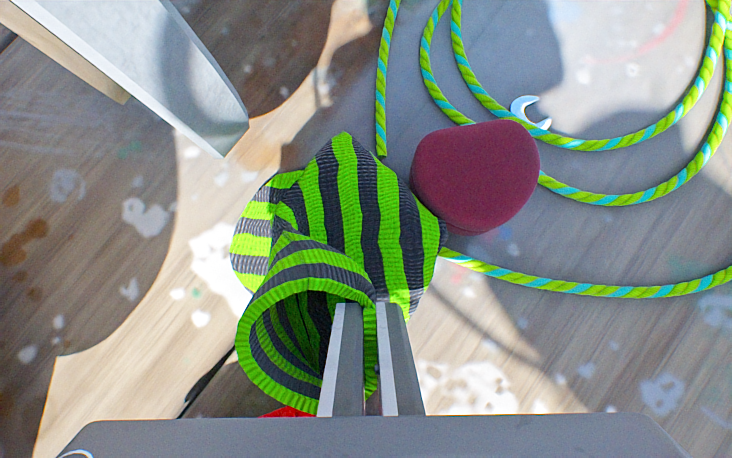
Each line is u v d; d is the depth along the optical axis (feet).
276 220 0.468
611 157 0.600
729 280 0.543
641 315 0.555
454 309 0.570
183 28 0.228
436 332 0.566
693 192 0.583
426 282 0.509
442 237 0.494
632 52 0.630
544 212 0.589
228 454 0.169
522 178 0.469
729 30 0.606
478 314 0.567
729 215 0.574
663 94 0.614
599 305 0.560
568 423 0.179
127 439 0.178
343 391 0.253
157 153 0.643
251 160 0.631
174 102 0.254
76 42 0.191
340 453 0.167
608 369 0.544
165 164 0.638
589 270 0.570
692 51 0.625
